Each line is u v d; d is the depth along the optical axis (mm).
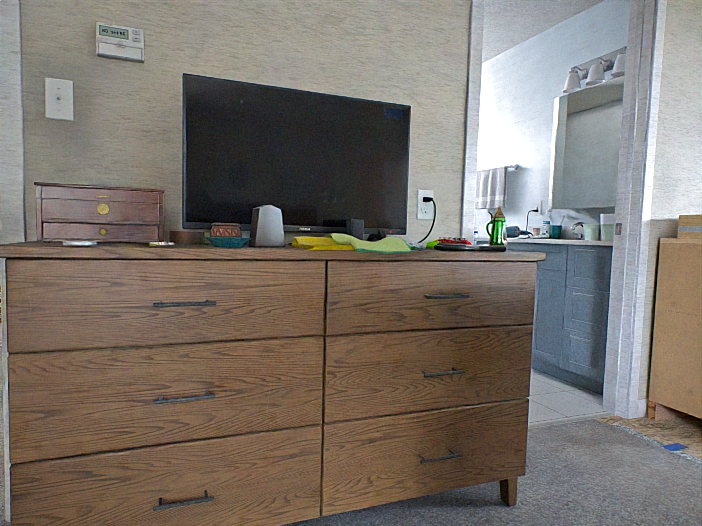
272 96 1438
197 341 1112
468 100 1855
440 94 1822
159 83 1461
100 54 1376
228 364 1142
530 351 1484
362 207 1573
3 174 1322
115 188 1193
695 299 2136
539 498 1593
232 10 1523
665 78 2258
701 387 2114
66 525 1040
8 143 1321
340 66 1668
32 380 995
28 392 994
